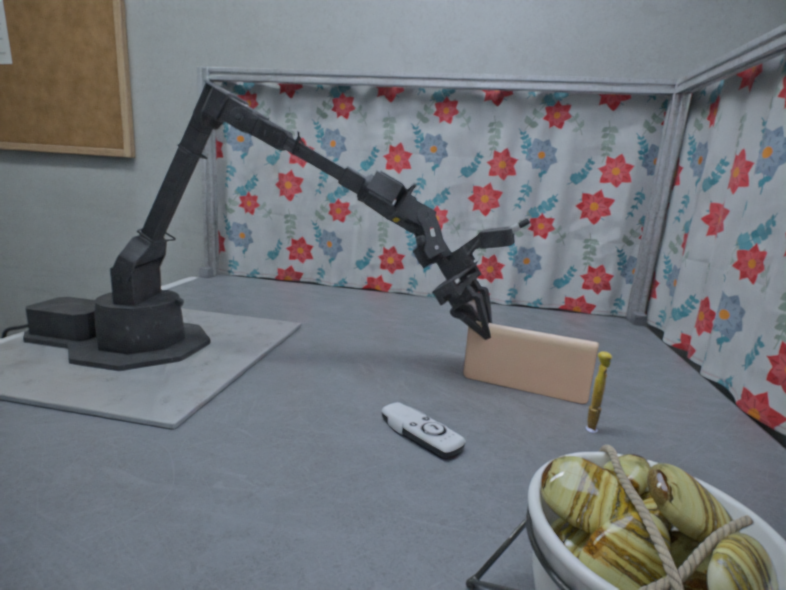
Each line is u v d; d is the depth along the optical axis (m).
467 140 1.153
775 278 0.660
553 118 1.108
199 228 1.397
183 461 0.495
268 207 1.302
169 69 1.299
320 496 0.455
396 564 0.381
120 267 0.695
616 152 1.092
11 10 1.320
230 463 0.497
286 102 1.211
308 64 1.234
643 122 1.064
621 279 1.161
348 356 0.807
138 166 1.383
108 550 0.377
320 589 0.354
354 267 1.292
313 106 1.205
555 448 0.565
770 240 0.702
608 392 0.730
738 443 0.604
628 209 1.111
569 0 1.102
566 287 1.198
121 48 1.285
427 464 0.517
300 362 0.769
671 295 1.049
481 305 0.689
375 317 1.037
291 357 0.787
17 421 0.549
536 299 1.209
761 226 0.725
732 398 1.256
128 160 1.384
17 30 1.331
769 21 1.048
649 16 1.083
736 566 0.249
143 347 0.723
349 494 0.461
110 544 0.383
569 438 0.589
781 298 0.645
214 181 1.273
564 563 0.277
